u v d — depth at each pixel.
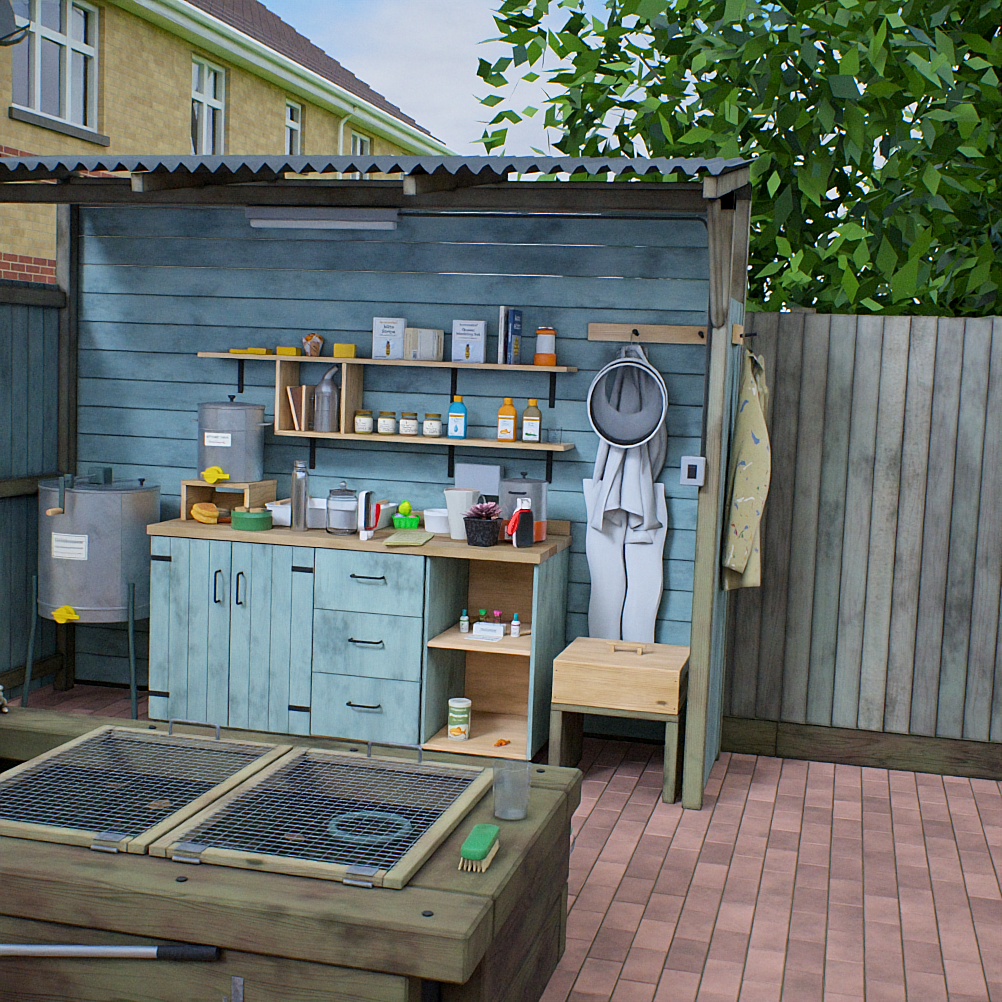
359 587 5.349
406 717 5.348
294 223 5.142
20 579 5.990
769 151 6.175
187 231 6.042
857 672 5.577
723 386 4.816
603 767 5.450
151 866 2.886
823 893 4.228
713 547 4.873
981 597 5.443
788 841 4.680
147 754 3.794
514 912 3.084
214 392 6.077
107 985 2.826
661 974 3.630
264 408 5.784
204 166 4.728
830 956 3.775
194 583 5.518
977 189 6.153
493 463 5.797
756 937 3.880
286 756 3.622
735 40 6.180
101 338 6.187
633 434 5.434
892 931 3.959
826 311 6.928
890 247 6.336
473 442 5.587
